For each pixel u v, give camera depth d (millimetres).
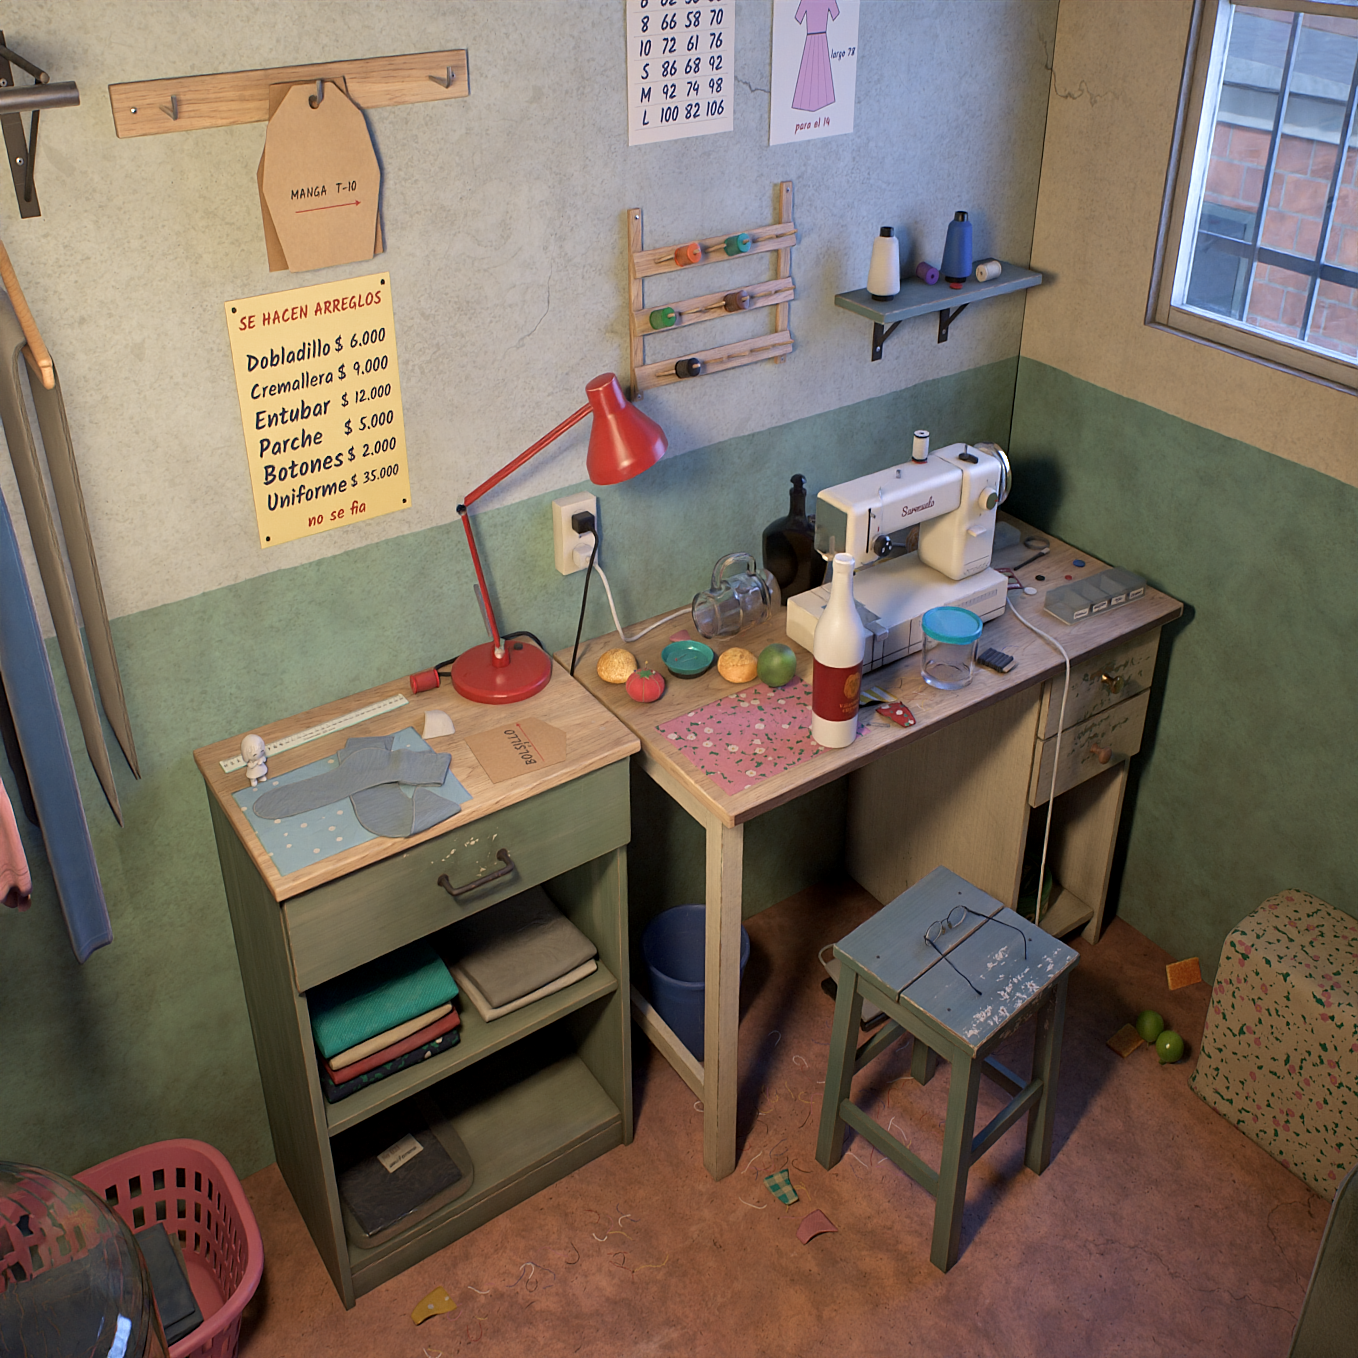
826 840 3088
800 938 2973
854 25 2296
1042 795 2563
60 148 1674
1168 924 2908
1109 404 2691
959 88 2487
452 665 2278
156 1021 2224
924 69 2422
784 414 2534
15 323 1432
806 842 3048
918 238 2565
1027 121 2618
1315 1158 2410
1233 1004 2480
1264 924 2460
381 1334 2202
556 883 2470
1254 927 2456
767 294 2316
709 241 2265
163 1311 2075
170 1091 2290
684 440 2417
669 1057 2501
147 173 1743
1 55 1597
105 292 1765
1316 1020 2325
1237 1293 2258
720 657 2351
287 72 1779
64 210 1702
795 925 3008
